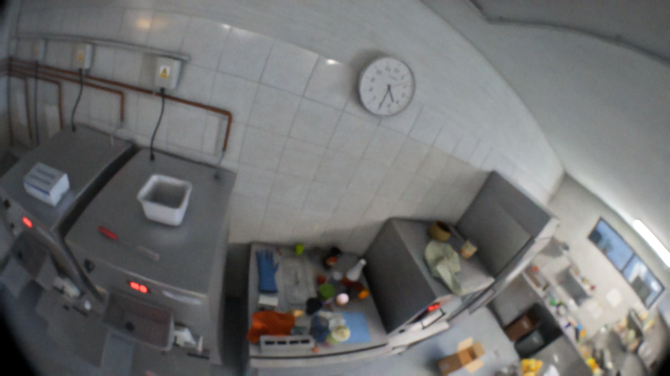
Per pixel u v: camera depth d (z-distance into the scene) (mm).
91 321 329
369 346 895
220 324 910
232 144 932
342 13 776
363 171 1197
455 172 1413
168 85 661
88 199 408
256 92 853
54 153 326
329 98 950
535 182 1987
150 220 505
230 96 826
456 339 1914
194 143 872
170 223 532
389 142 1147
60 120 455
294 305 989
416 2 805
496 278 1230
